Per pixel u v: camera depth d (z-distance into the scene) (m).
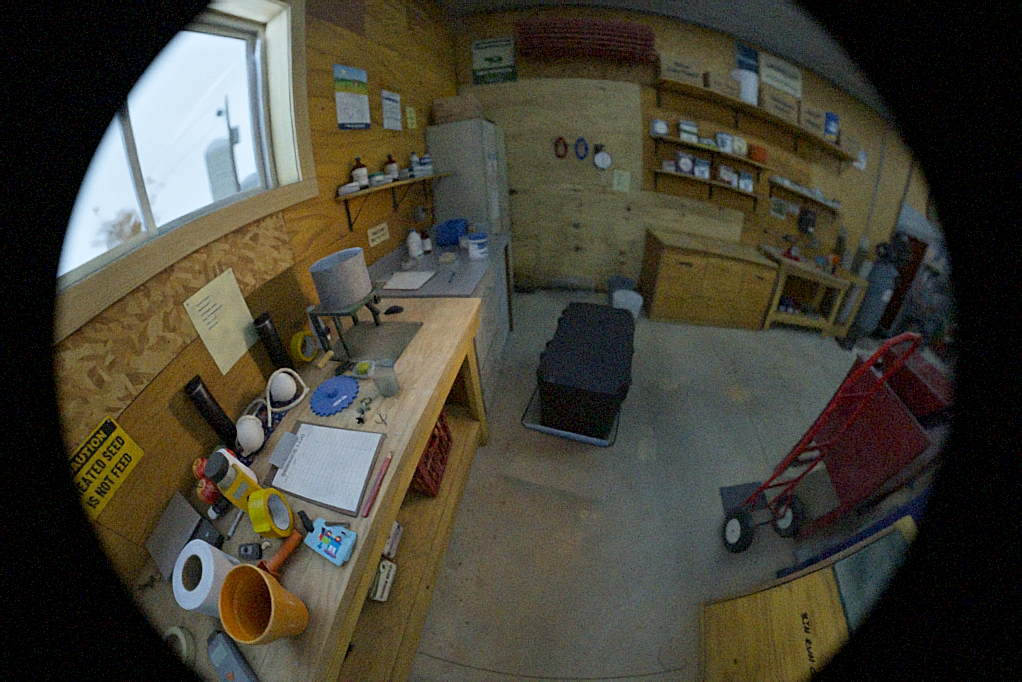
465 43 1.671
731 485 1.158
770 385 1.712
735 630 0.396
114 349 0.205
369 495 0.488
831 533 0.603
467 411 1.551
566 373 1.345
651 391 1.874
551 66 1.767
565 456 1.534
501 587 0.948
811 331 2.270
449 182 1.929
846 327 1.977
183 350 0.434
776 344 2.143
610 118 2.014
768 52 0.856
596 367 1.363
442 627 0.770
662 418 1.666
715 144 1.747
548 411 1.525
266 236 0.718
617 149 2.202
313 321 0.821
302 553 0.357
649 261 2.560
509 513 1.274
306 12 0.364
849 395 0.455
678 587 0.794
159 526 0.222
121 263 0.198
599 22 1.147
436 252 1.788
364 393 0.752
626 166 2.288
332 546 0.377
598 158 2.042
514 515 1.263
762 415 1.496
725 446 1.384
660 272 2.320
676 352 2.202
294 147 0.707
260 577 0.233
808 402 1.450
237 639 0.111
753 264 1.985
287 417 0.668
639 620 0.712
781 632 0.226
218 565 0.213
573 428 1.536
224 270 0.565
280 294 0.839
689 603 0.705
